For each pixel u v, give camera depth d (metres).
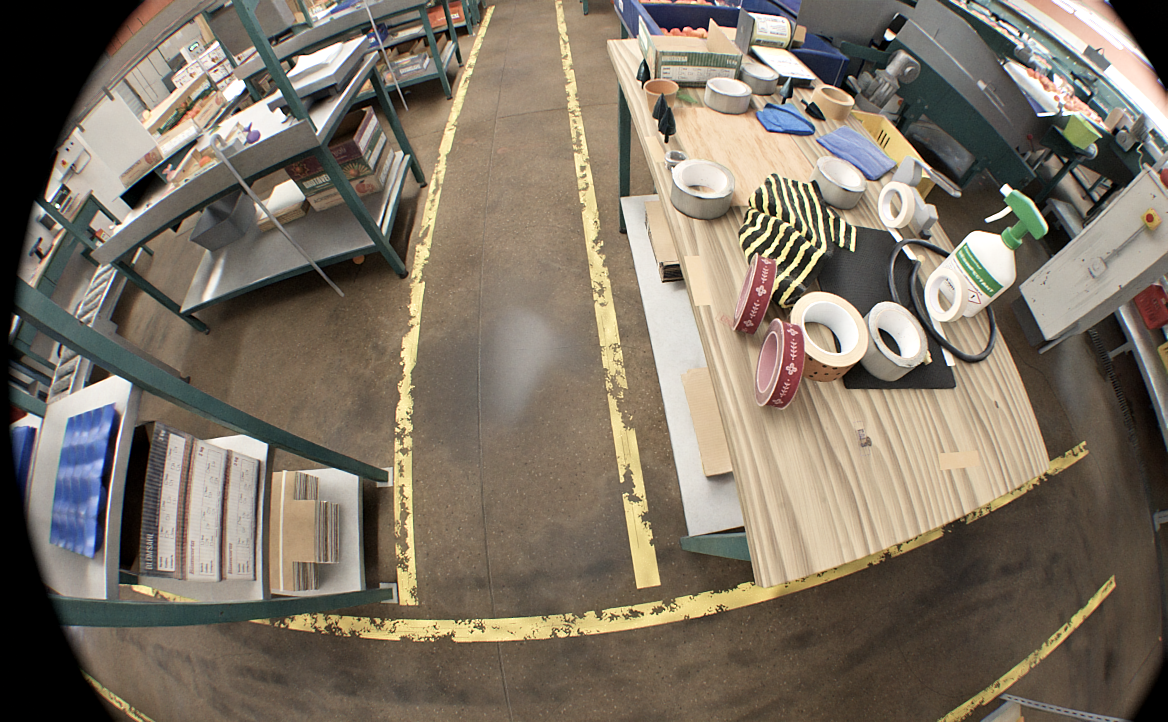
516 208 1.764
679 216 0.602
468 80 2.400
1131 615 0.827
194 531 0.473
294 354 1.461
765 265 0.437
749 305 0.439
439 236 1.704
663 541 1.195
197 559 0.461
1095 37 2.219
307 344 1.480
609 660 1.043
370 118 1.341
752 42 0.850
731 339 0.513
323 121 0.905
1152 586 0.852
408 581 1.121
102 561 0.244
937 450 0.449
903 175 0.620
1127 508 1.086
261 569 0.618
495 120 2.116
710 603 1.113
